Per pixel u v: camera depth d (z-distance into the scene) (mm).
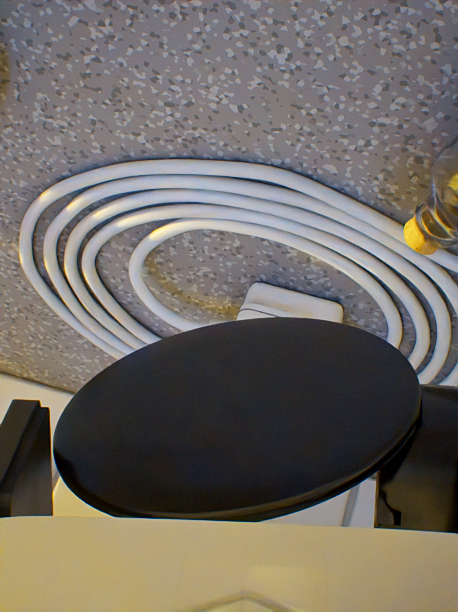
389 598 149
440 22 364
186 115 432
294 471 211
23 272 553
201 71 412
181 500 208
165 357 259
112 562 155
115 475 220
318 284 493
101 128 452
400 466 220
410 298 474
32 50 428
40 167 484
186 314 541
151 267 519
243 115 423
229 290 515
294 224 458
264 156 438
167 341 267
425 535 164
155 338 560
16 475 202
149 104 433
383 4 365
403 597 149
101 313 555
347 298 495
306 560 156
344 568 155
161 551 157
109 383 253
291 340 256
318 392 234
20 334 602
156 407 240
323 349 250
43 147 472
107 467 223
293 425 225
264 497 205
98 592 148
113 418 239
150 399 243
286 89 407
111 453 227
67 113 451
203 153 447
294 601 147
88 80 432
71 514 592
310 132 420
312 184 437
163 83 422
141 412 239
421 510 215
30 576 152
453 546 161
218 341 262
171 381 249
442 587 152
